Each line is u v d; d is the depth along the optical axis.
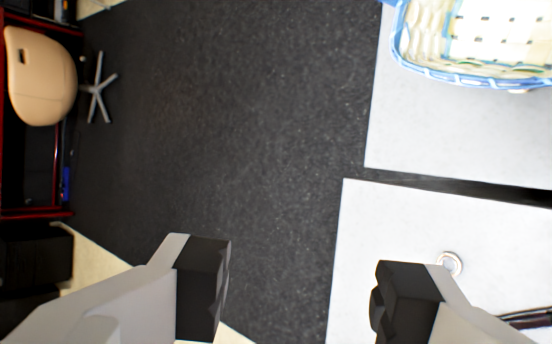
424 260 0.488
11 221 3.724
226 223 2.139
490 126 0.454
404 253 0.506
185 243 0.086
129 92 2.957
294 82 1.796
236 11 2.086
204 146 2.285
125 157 3.000
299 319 1.769
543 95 0.418
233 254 2.095
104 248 3.265
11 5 3.276
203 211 2.289
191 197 2.377
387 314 0.084
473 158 0.466
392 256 0.518
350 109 1.584
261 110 1.948
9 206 3.696
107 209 3.226
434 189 0.518
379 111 0.553
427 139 0.505
